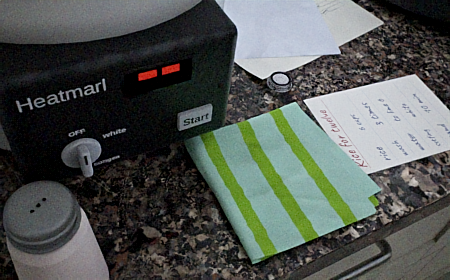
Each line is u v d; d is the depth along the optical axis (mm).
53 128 302
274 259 358
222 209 383
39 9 269
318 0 607
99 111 311
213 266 349
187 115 354
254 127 437
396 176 426
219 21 320
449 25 582
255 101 473
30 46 283
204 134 421
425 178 427
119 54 289
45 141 307
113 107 314
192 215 376
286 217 379
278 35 549
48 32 280
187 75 325
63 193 253
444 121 479
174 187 393
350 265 613
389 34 574
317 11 589
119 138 341
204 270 347
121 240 356
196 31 311
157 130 355
